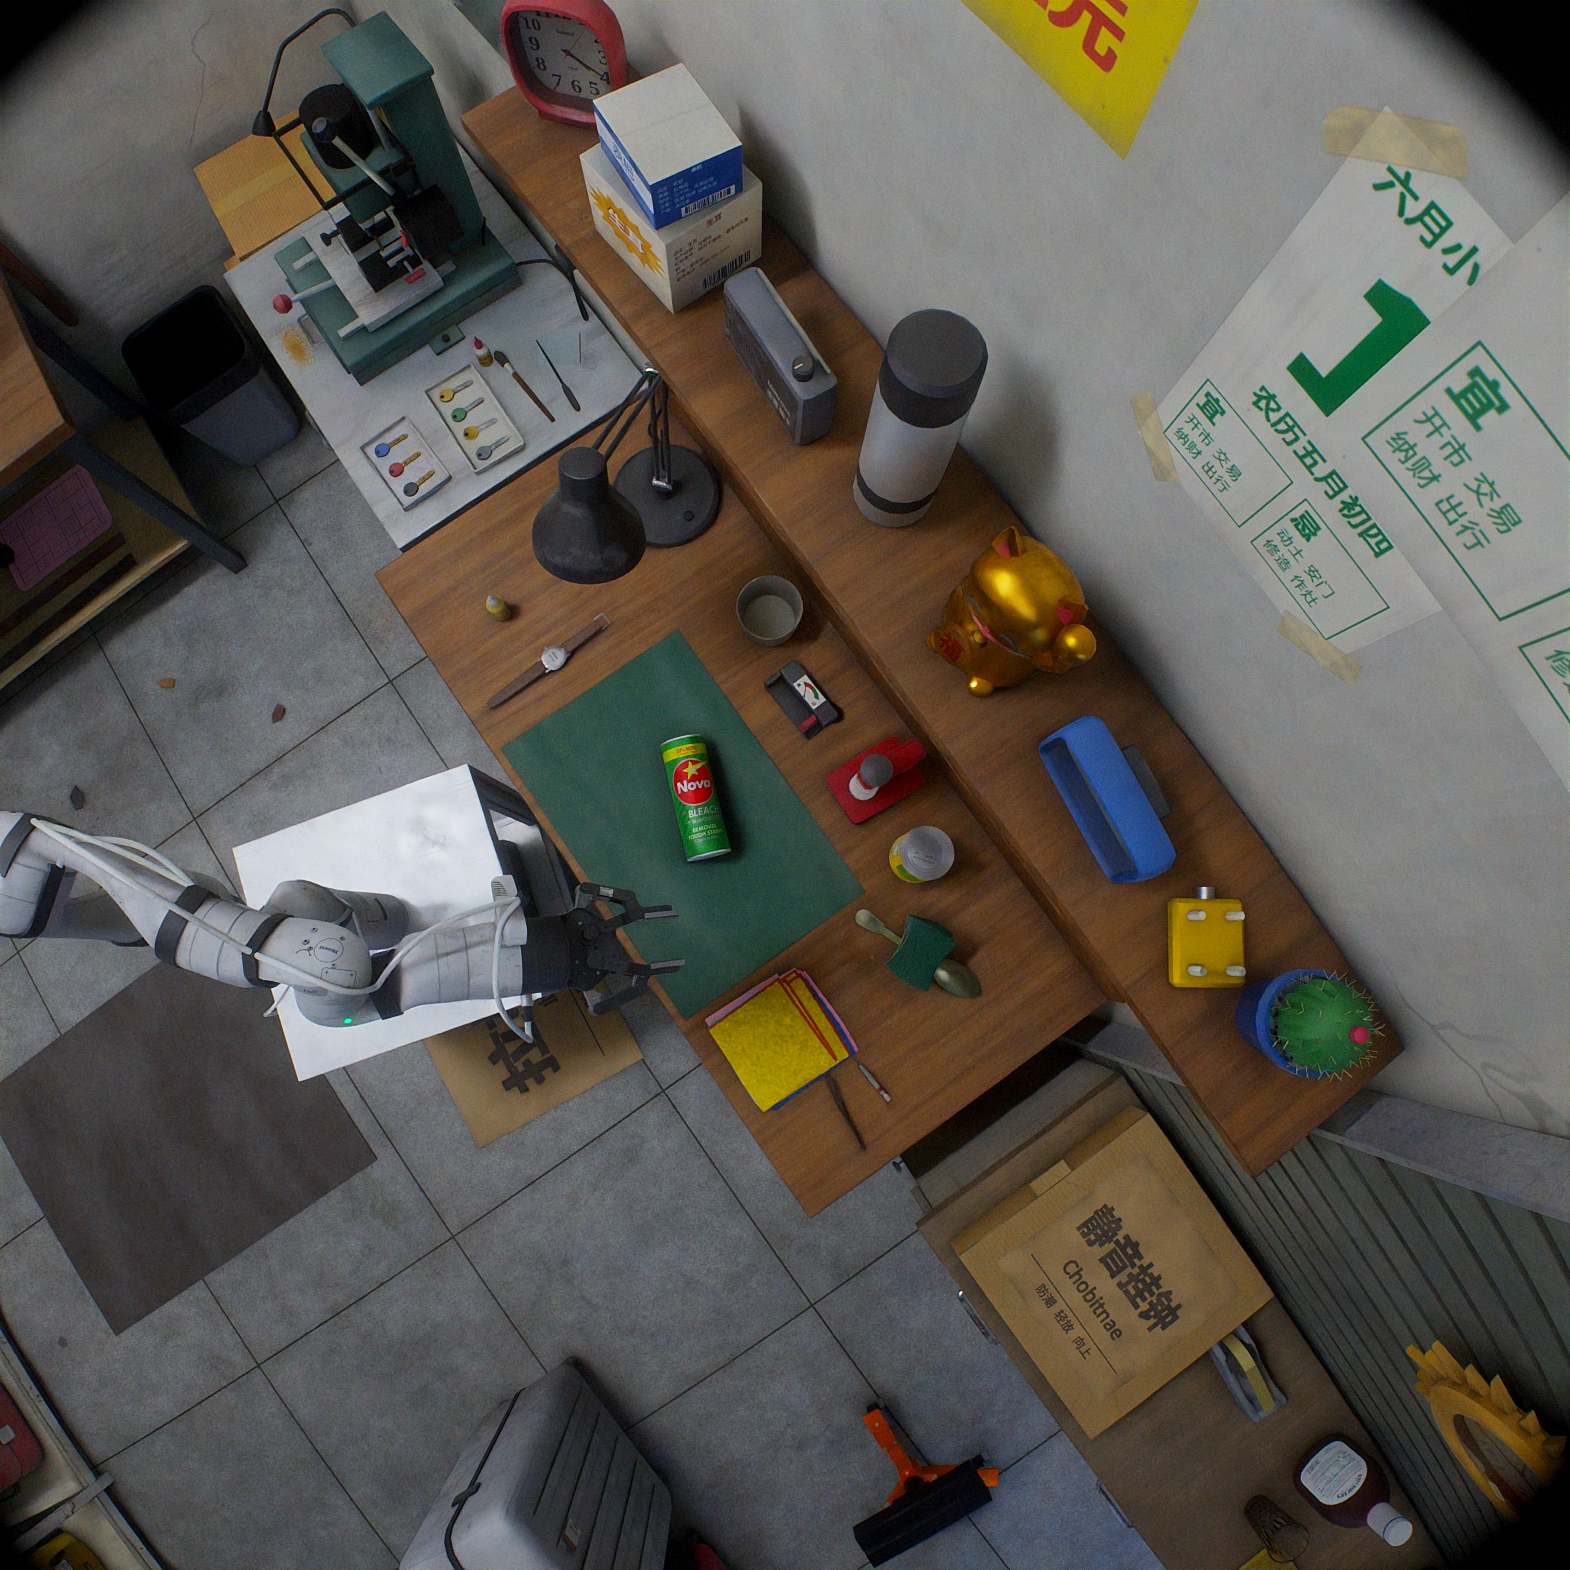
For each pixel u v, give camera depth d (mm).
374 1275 2039
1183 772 731
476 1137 2075
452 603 1411
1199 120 383
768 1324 2027
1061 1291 1217
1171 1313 1212
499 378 1524
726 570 1417
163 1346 2011
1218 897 718
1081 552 716
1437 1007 639
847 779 1361
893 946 1344
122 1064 2094
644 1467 1887
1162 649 699
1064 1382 1201
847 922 1348
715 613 1408
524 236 1561
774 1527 1965
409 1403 2000
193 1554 1941
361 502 2276
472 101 1363
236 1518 1957
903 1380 2010
